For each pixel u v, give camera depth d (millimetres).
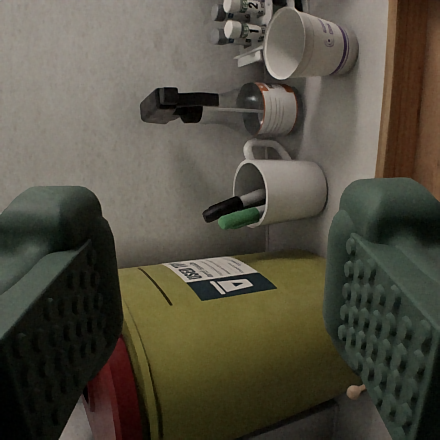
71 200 71
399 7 334
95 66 501
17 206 68
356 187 73
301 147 553
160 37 531
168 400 335
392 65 346
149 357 339
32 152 483
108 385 314
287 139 578
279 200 481
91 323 70
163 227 569
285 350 391
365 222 68
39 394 51
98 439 407
